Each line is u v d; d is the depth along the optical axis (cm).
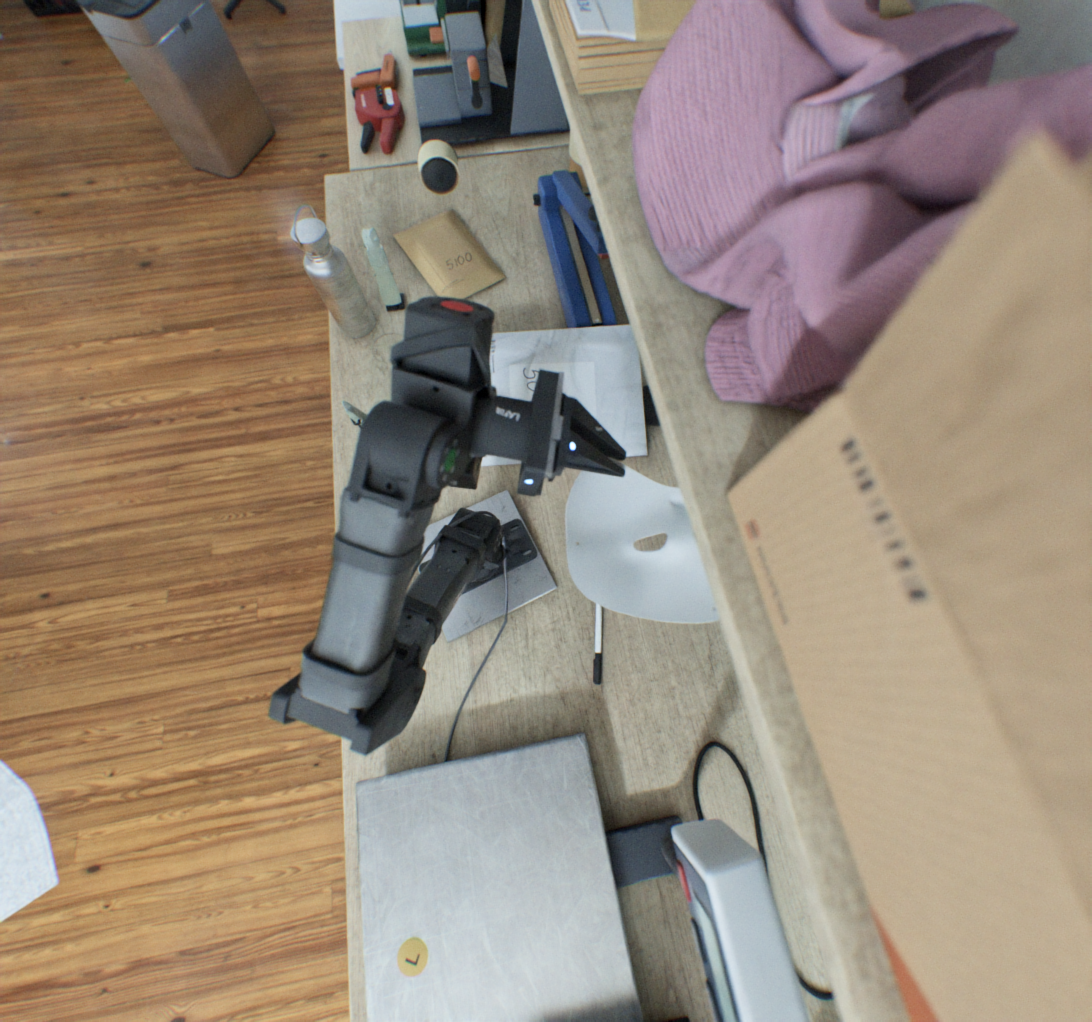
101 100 252.8
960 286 11.7
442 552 58.4
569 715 69.3
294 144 241.4
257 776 143.0
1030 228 9.7
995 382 11.5
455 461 35.7
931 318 13.0
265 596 161.7
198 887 133.3
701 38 32.0
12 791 140.9
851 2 32.8
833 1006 58.0
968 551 13.9
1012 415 11.2
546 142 112.7
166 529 169.9
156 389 190.3
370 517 32.9
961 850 16.7
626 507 47.9
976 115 23.1
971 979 17.3
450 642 72.8
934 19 30.9
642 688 70.6
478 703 69.8
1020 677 13.2
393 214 104.2
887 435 16.4
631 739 68.2
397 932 56.0
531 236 102.2
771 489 24.7
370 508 32.8
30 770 143.2
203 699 150.4
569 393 81.5
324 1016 123.9
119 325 201.2
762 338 29.6
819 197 25.0
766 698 26.0
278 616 159.4
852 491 18.9
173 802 140.5
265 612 159.9
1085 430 9.6
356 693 35.1
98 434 183.1
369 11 151.9
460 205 105.3
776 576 25.8
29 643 156.0
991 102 22.7
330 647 35.1
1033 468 11.1
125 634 157.2
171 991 125.5
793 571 24.1
